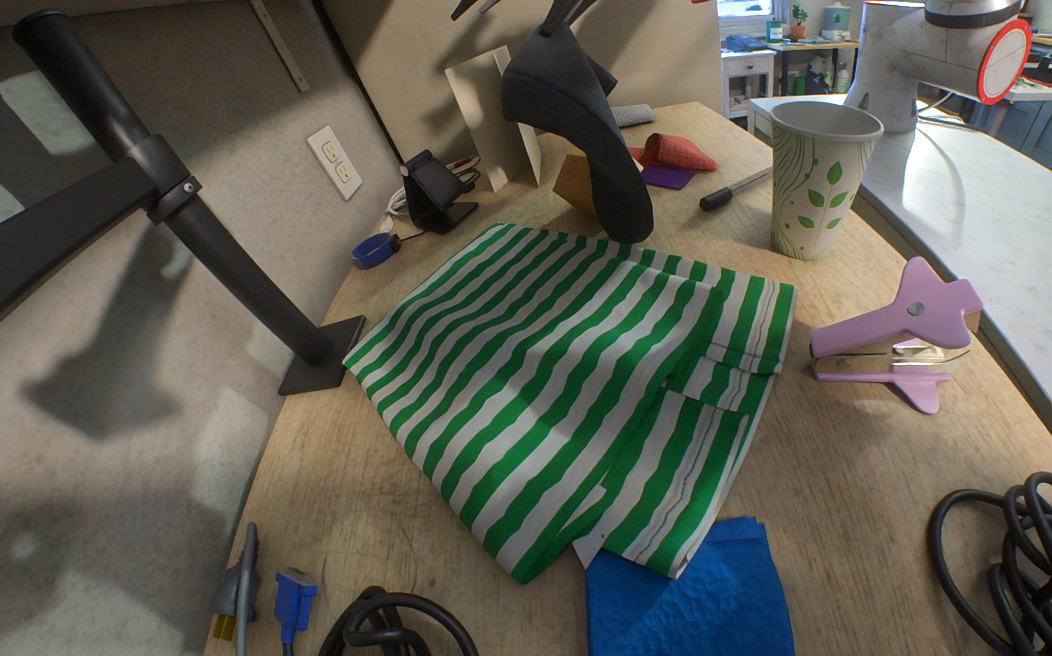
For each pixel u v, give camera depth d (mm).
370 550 182
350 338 324
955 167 293
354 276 432
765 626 96
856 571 104
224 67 265
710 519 141
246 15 284
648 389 188
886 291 188
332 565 179
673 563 118
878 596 92
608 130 199
